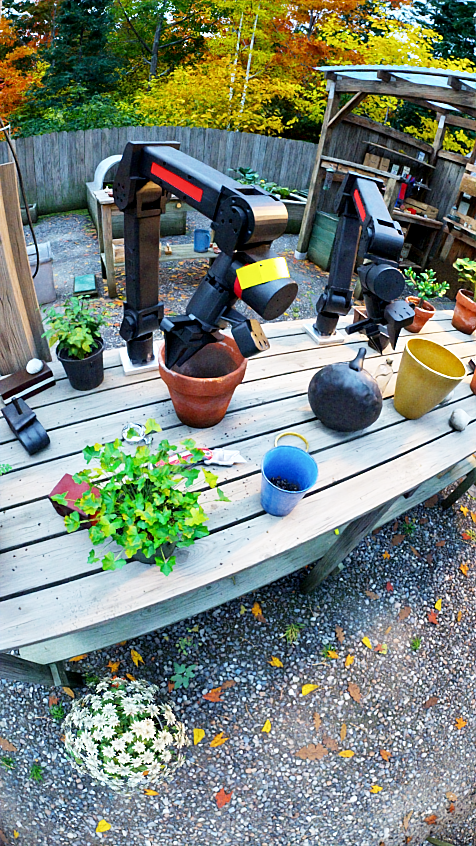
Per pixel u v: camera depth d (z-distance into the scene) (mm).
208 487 562
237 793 717
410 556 1376
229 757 801
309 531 525
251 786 739
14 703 777
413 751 825
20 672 533
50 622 372
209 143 4935
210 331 453
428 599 1250
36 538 446
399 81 1713
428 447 694
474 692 971
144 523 349
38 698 814
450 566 1364
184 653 1018
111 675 927
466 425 722
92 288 2523
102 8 6041
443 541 1440
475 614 1209
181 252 2774
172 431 627
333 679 1013
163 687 932
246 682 985
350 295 808
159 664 985
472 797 656
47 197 4411
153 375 728
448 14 7022
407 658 1072
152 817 619
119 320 2347
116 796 648
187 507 389
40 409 618
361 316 954
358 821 646
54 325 522
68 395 654
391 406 770
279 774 772
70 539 457
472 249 3550
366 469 635
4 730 697
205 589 909
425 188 3468
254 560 482
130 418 634
